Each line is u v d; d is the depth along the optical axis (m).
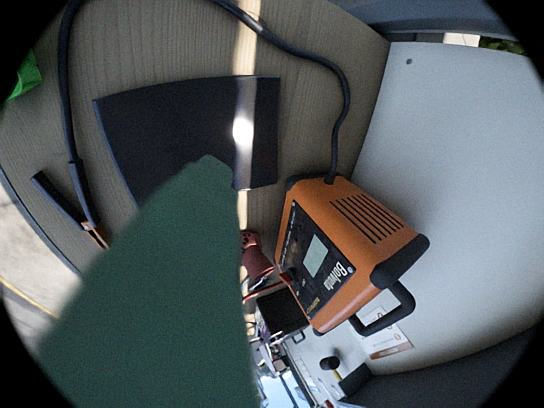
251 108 0.199
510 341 0.086
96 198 0.170
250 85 0.180
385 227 0.203
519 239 0.106
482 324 0.138
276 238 0.407
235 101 0.185
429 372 0.190
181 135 0.180
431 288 0.235
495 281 0.133
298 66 0.195
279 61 0.182
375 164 0.326
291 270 0.324
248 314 0.683
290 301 0.604
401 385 0.217
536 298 0.073
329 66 0.202
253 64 0.173
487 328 0.129
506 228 0.124
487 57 0.095
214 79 0.159
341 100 0.256
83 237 0.183
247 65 0.171
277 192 0.319
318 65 0.204
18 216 0.496
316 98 0.237
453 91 0.157
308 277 0.275
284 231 0.339
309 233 0.252
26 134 0.079
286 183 0.296
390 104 0.261
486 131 0.133
